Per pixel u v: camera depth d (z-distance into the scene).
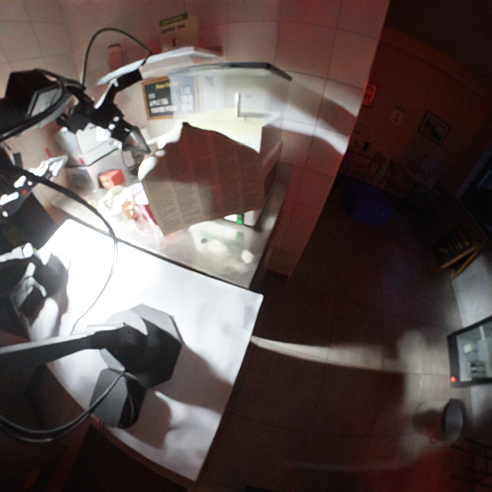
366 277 1.554
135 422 0.202
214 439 0.725
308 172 0.719
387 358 1.054
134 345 0.252
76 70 0.423
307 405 0.888
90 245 0.489
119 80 0.144
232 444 0.712
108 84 0.430
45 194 0.659
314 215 0.887
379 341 1.153
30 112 0.061
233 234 0.566
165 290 0.420
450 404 0.522
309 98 0.473
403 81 1.170
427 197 2.263
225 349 0.346
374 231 2.011
